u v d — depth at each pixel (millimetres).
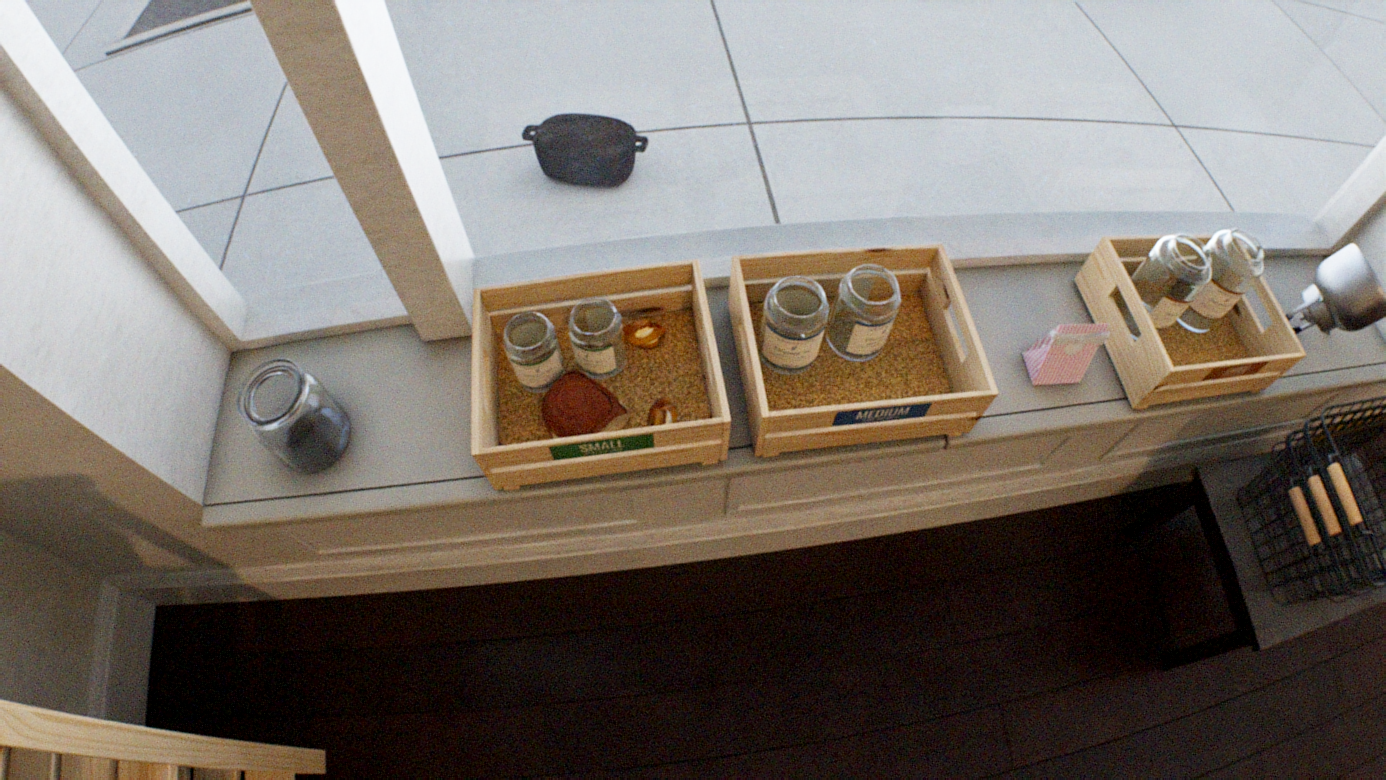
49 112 556
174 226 807
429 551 1144
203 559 1071
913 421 872
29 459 692
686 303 992
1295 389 967
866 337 907
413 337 1002
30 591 914
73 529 897
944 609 1265
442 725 1165
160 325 812
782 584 1292
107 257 701
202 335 916
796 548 1324
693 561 1312
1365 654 1170
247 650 1212
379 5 634
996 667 1211
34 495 778
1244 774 1080
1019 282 1054
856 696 1194
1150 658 1204
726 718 1179
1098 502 1361
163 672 1179
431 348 993
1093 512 1350
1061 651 1219
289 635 1230
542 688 1201
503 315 951
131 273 750
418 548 1104
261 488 888
